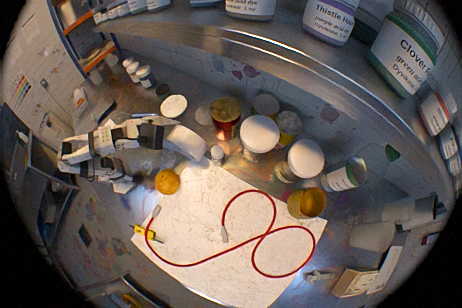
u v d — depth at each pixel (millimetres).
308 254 208
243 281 172
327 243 218
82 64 708
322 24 99
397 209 196
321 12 91
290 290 134
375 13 101
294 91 354
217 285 161
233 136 404
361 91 79
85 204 740
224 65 432
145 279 433
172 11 177
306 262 188
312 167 242
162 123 289
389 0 60
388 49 69
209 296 131
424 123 58
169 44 497
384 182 292
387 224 178
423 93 88
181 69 593
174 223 266
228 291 148
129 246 641
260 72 375
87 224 595
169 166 359
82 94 532
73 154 123
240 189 332
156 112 447
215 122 340
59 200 467
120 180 268
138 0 195
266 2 107
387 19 56
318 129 396
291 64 105
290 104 397
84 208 703
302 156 256
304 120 408
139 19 177
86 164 161
